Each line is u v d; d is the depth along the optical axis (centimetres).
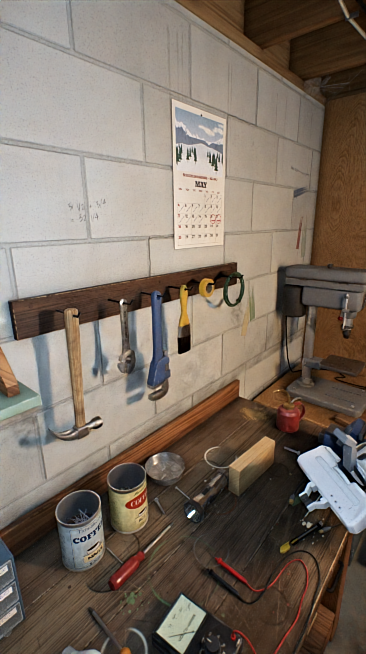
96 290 87.0
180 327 105.1
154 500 97.8
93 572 78.5
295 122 156.8
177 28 94.7
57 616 69.8
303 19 113.7
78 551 77.0
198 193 113.3
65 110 74.8
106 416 99.9
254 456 103.4
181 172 105.4
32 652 63.9
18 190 70.3
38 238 75.3
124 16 81.7
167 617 66.0
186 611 67.3
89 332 90.1
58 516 80.3
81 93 76.9
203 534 87.7
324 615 131.9
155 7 88.0
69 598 73.1
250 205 139.8
